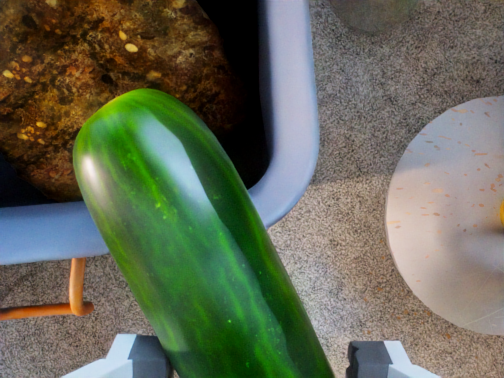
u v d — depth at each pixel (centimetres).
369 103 33.7
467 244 26.8
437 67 33.9
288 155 20.3
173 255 13.9
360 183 33.7
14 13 22.8
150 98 13.8
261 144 32.9
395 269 34.0
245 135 32.9
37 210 22.3
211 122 29.7
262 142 32.9
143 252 13.9
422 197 27.1
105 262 32.8
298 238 33.5
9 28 23.0
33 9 22.9
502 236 26.8
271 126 22.2
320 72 33.4
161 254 13.9
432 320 34.2
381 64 33.7
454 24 33.9
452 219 26.8
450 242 26.9
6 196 31.9
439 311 28.0
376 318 33.9
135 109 13.4
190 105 28.6
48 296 32.6
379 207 33.8
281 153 20.7
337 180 33.6
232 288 14.2
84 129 13.6
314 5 33.3
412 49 33.8
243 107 30.0
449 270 27.1
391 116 33.8
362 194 33.7
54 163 27.8
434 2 33.8
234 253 14.2
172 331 14.9
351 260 33.8
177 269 14.0
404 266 27.7
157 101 13.8
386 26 33.6
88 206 14.1
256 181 33.0
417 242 27.3
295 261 33.5
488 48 34.1
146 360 15.7
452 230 26.8
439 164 27.1
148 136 13.3
